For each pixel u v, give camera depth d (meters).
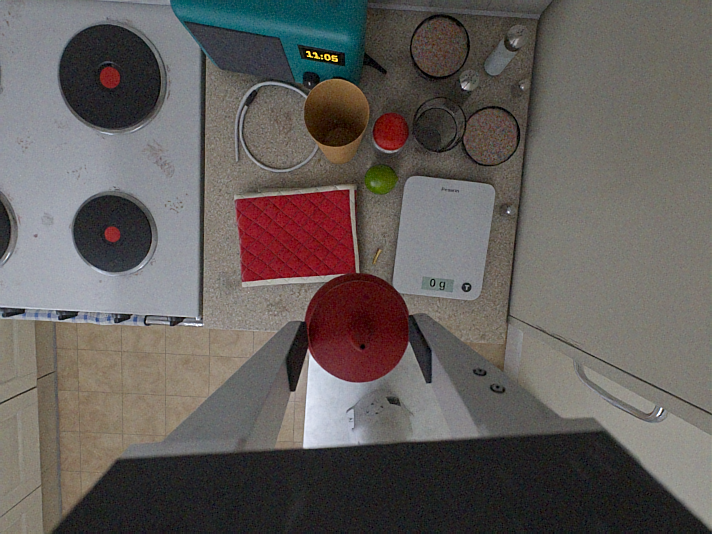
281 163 0.536
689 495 0.693
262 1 0.368
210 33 0.400
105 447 1.541
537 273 0.490
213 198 0.541
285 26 0.375
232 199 0.541
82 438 1.536
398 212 0.546
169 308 0.556
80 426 1.530
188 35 0.514
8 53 0.514
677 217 0.283
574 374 1.059
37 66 0.516
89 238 0.535
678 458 0.719
